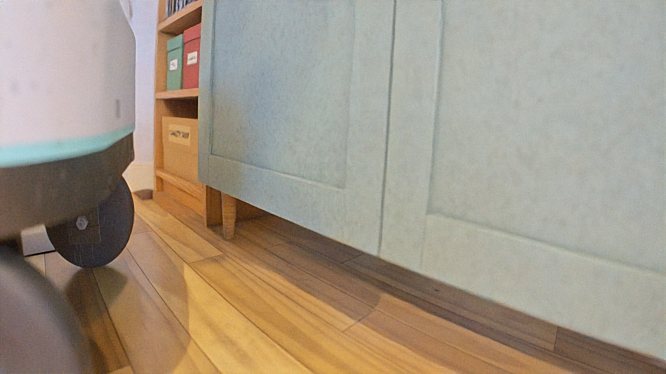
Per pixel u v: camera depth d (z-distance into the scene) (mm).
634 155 225
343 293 593
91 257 545
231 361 393
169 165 1096
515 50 288
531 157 288
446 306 568
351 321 509
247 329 462
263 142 568
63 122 200
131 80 442
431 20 336
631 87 222
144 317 448
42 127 182
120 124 347
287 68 512
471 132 327
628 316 228
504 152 305
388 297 590
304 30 480
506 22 291
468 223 335
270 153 557
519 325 509
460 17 322
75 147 215
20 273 172
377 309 548
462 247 334
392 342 463
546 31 267
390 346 454
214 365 381
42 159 187
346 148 442
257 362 398
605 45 233
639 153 222
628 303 228
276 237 839
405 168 374
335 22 438
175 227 831
